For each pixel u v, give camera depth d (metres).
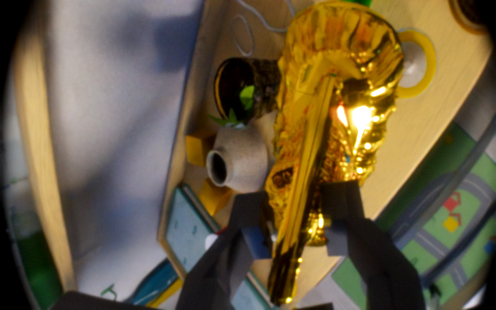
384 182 0.362
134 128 0.483
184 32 0.455
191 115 0.566
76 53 0.311
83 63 0.327
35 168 0.185
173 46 0.452
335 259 0.448
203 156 0.540
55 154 0.360
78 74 0.329
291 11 0.387
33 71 0.146
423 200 1.059
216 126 0.567
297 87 0.147
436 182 1.007
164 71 0.468
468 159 0.756
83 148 0.403
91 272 0.611
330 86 0.085
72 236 0.485
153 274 0.929
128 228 0.654
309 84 0.142
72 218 0.461
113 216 0.572
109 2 0.312
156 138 0.555
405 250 1.158
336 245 0.081
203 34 0.458
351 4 0.151
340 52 0.127
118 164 0.498
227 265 0.084
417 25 0.288
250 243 0.091
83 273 0.583
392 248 0.061
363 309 1.383
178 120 0.585
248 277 0.604
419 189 1.061
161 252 0.928
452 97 0.281
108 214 0.553
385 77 0.133
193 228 0.657
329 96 0.082
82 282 0.598
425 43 0.200
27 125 0.163
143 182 0.603
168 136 0.587
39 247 0.300
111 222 0.578
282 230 0.080
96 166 0.449
